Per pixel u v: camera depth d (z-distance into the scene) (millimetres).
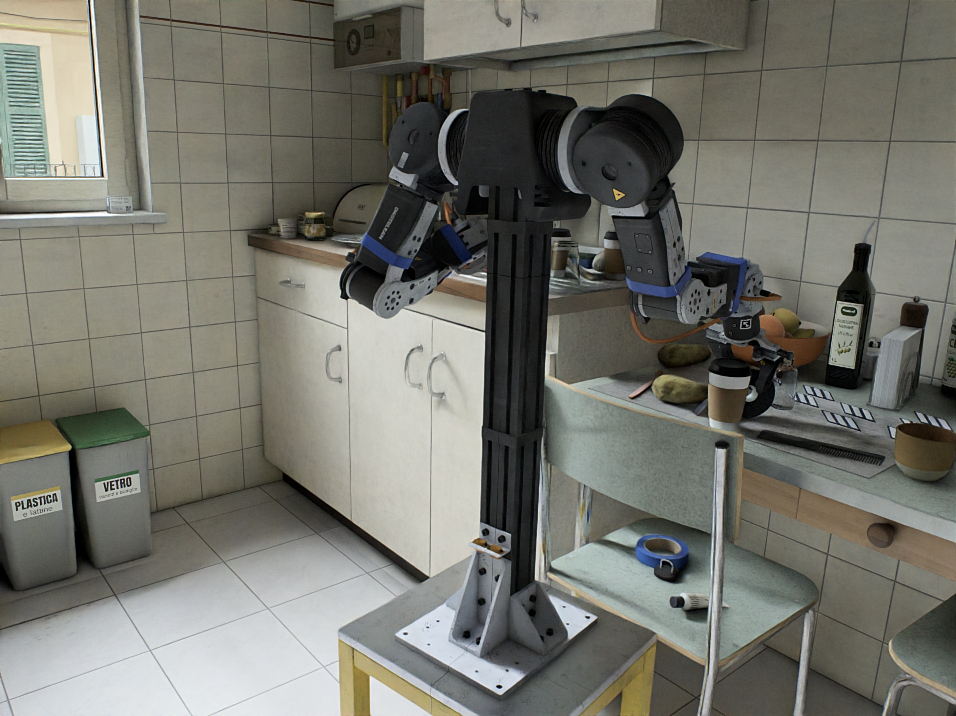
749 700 1704
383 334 1994
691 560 1413
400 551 2083
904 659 1133
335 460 2306
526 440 1052
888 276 1555
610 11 1595
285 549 2314
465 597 1107
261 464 2741
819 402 1372
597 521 1734
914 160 1485
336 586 2122
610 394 1387
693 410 1308
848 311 1436
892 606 1641
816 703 1697
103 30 2214
